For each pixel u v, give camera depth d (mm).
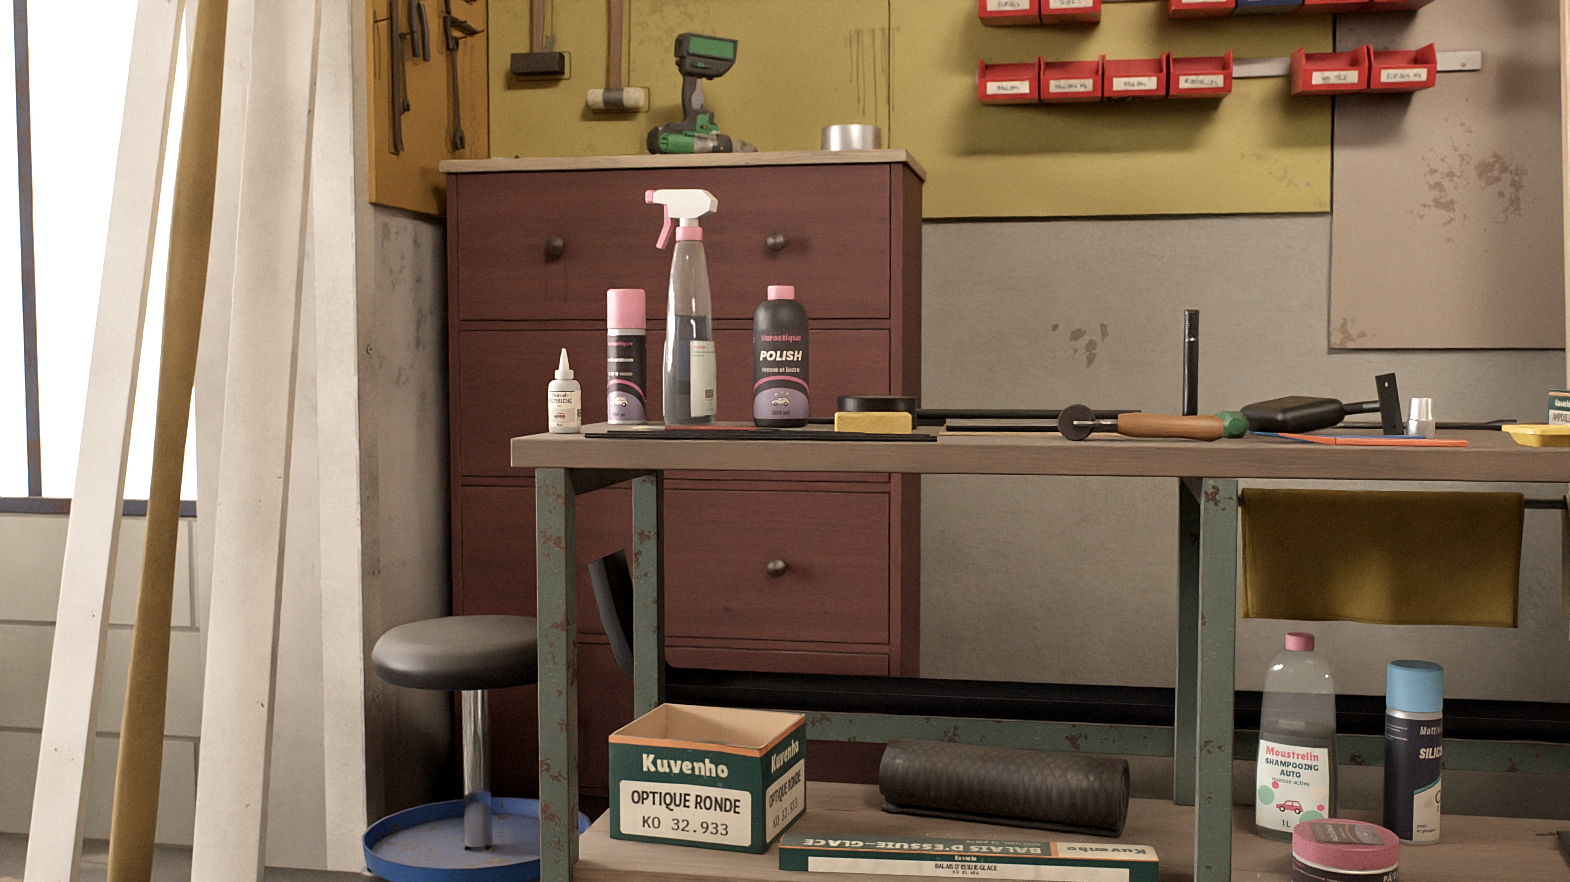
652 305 2717
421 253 2842
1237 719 2050
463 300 2783
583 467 1744
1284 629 2887
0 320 2823
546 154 3080
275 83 2468
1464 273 2769
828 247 2651
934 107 2929
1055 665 2972
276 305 2423
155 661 2282
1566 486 2778
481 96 3064
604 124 3053
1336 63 2775
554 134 3074
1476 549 1994
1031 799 1893
